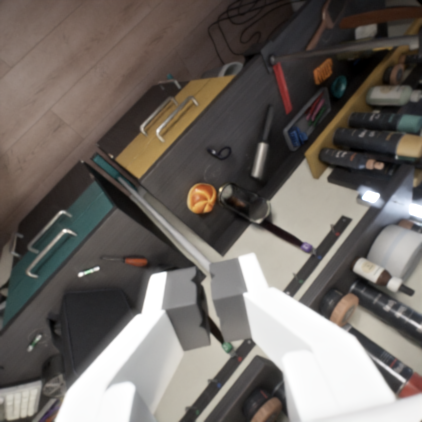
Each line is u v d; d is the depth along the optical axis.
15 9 0.924
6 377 0.624
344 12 0.771
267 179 0.913
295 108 0.854
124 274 0.713
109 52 1.164
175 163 0.670
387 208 0.442
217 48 1.460
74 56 1.095
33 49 1.008
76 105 1.171
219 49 1.470
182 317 0.060
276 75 0.739
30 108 1.077
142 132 0.809
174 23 1.275
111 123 1.290
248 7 1.470
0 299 1.184
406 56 0.798
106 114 1.260
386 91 0.737
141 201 0.982
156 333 0.056
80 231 0.675
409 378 0.356
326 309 0.416
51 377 0.622
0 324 1.126
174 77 1.384
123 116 1.187
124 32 1.167
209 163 0.735
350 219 0.667
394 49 0.795
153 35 1.242
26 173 1.160
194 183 0.732
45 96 1.091
